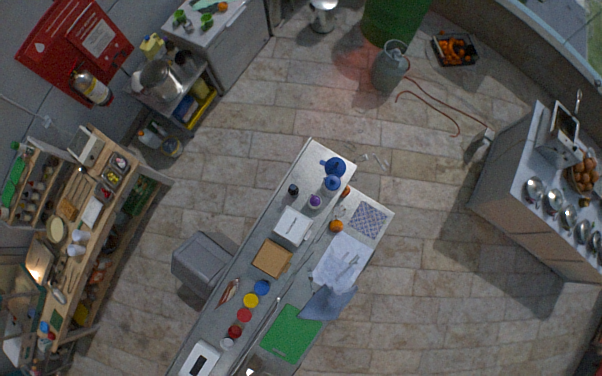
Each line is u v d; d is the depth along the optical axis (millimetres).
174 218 2735
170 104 2238
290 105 2877
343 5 3053
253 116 2864
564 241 1885
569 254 2048
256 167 2796
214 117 2867
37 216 1737
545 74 2705
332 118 2857
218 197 2760
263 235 1364
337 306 1672
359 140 2827
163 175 2545
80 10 1391
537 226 2085
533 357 2483
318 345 2573
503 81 2931
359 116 2860
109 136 2479
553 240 2072
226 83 2746
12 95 1249
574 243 1848
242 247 1328
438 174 2780
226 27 2163
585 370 2219
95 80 1769
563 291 2585
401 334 2576
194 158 2812
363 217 1829
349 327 2592
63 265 1807
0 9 810
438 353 2538
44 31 1221
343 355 2554
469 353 2527
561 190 1910
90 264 2015
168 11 2215
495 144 2725
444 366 2515
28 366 1934
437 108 2874
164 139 2687
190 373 1227
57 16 1246
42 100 1533
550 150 1820
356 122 2851
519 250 2667
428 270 2657
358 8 3047
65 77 1620
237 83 2915
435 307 2606
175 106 2248
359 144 2821
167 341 2567
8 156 1428
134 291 2635
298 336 1723
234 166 2798
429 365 2522
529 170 1933
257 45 2819
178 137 2843
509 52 2849
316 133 2837
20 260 1882
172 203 2754
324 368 2537
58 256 1783
